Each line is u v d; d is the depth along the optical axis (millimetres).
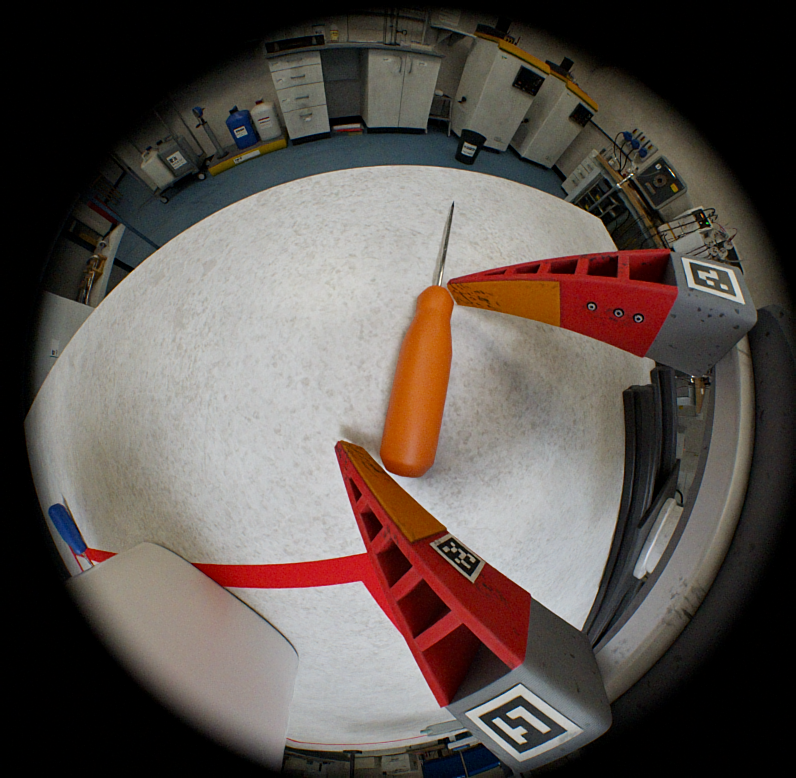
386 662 89
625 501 126
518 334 104
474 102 559
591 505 120
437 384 72
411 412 69
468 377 99
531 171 1225
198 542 68
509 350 103
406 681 91
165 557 52
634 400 116
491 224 104
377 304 91
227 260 75
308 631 79
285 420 84
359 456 72
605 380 122
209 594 55
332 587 85
